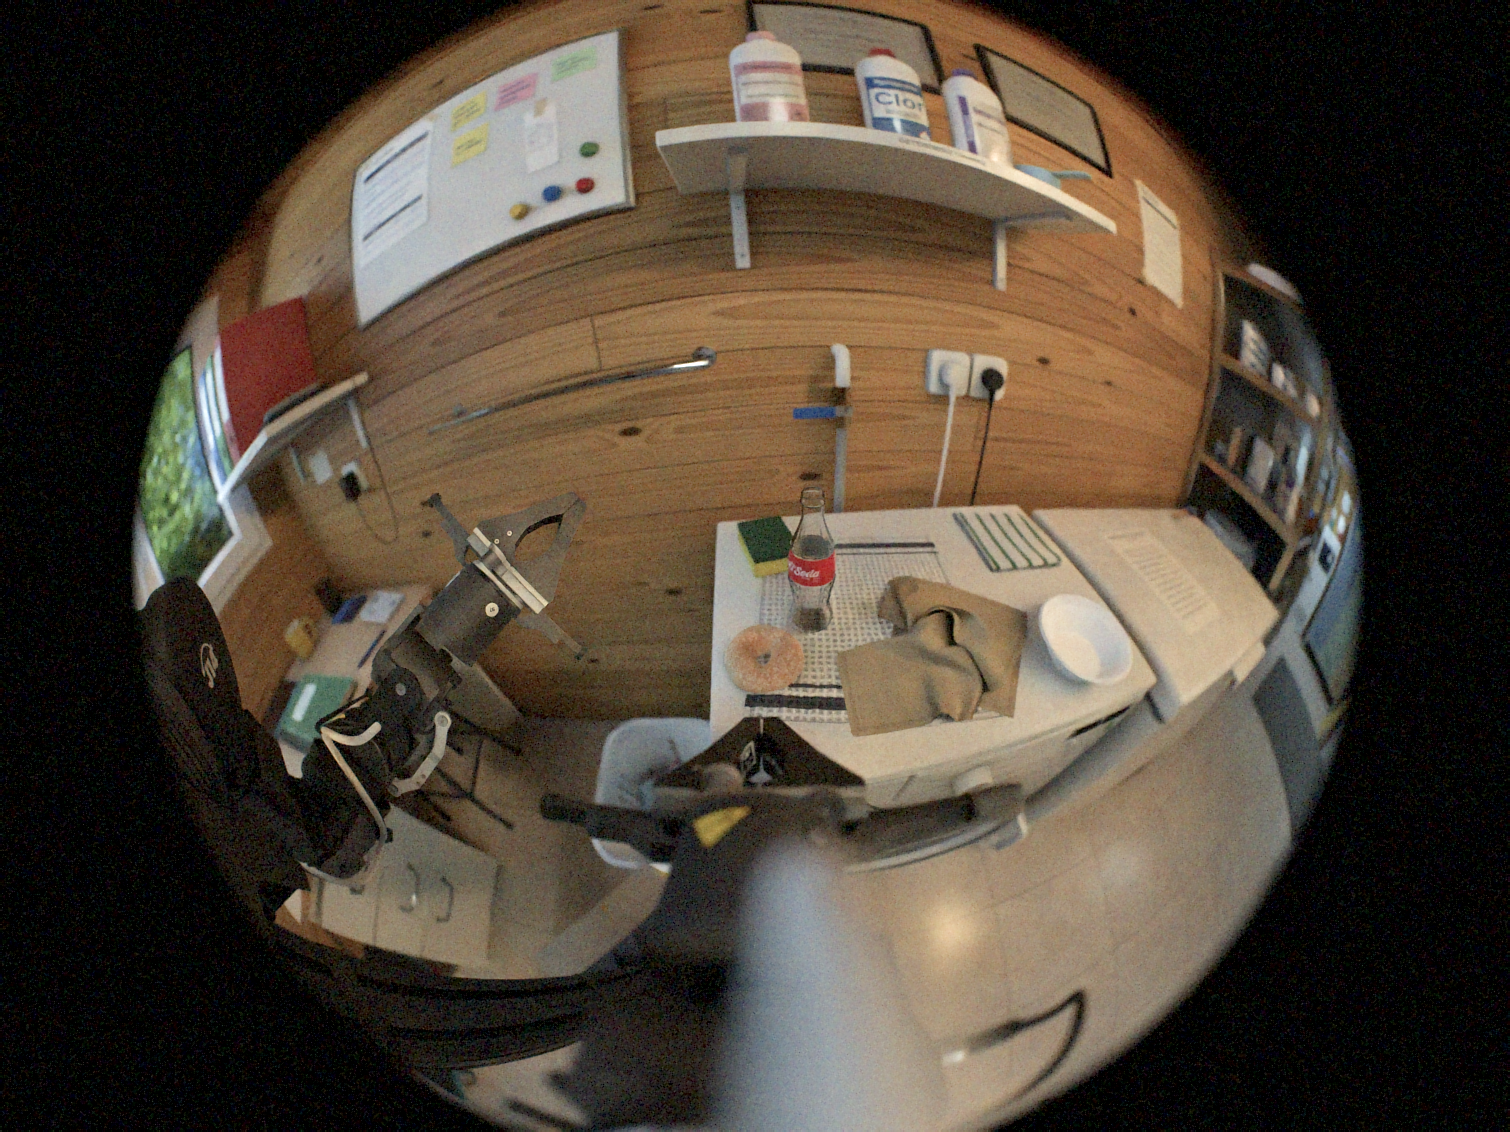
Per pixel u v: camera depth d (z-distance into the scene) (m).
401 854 0.452
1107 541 0.540
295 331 0.281
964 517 0.605
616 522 0.735
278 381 0.284
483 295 0.432
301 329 0.298
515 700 1.152
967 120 0.183
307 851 0.081
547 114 0.220
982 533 0.571
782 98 0.200
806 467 0.680
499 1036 0.055
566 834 0.942
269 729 0.341
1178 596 0.398
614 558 0.790
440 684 0.204
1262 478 0.330
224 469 0.216
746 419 0.621
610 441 0.630
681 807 0.126
